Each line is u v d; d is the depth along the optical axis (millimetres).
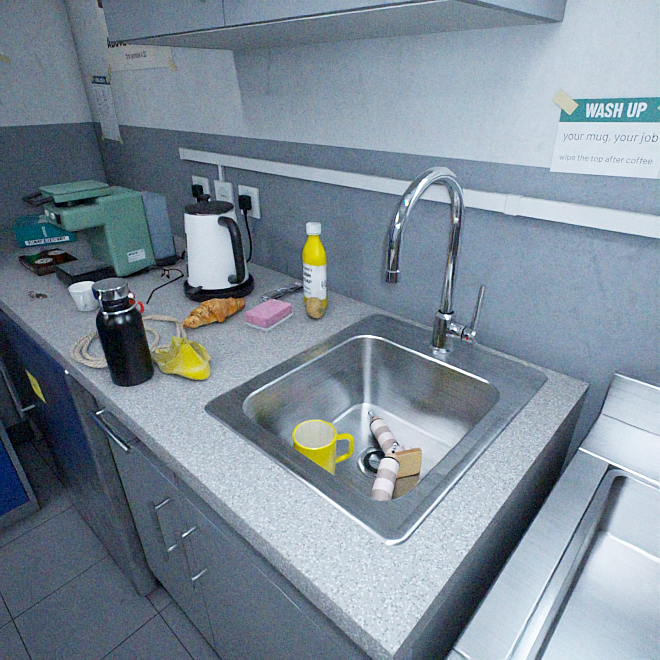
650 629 600
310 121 1052
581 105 685
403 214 651
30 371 1234
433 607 484
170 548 939
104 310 755
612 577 664
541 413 740
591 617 614
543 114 725
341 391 983
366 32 779
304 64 1006
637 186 676
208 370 836
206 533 819
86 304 1073
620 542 714
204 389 804
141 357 803
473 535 540
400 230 656
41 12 1575
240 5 664
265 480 617
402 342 942
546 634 584
